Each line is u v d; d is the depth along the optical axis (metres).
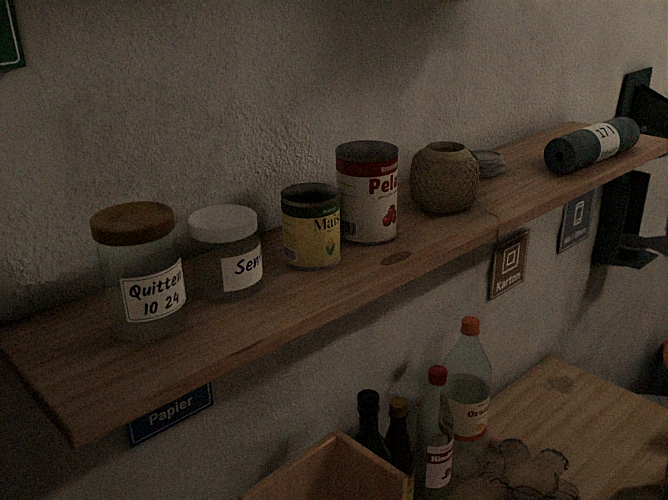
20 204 0.632
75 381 0.563
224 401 0.892
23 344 0.616
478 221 0.857
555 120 1.273
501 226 0.853
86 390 0.551
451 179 0.852
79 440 0.514
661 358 2.078
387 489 0.857
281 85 0.798
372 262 0.756
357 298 0.695
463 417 1.164
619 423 1.355
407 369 1.196
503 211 0.886
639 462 1.255
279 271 0.740
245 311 0.663
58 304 0.686
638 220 1.595
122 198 0.700
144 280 0.581
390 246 0.794
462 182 0.857
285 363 0.953
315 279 0.721
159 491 0.864
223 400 0.891
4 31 0.568
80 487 0.781
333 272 0.736
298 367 0.976
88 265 0.696
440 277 1.174
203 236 0.648
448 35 0.984
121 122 0.669
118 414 0.531
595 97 1.349
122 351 0.603
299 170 0.855
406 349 1.162
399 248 0.788
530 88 1.179
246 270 0.670
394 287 0.734
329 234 0.728
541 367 1.534
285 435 1.007
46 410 0.544
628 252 1.598
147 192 0.718
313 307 0.667
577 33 1.228
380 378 1.138
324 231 0.723
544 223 1.374
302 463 0.865
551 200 0.925
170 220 0.587
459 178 0.853
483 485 1.211
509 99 1.142
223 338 0.619
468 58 1.027
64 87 0.624
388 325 1.105
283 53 0.786
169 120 0.706
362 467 0.883
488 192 0.952
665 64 1.540
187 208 0.762
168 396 0.561
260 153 0.812
